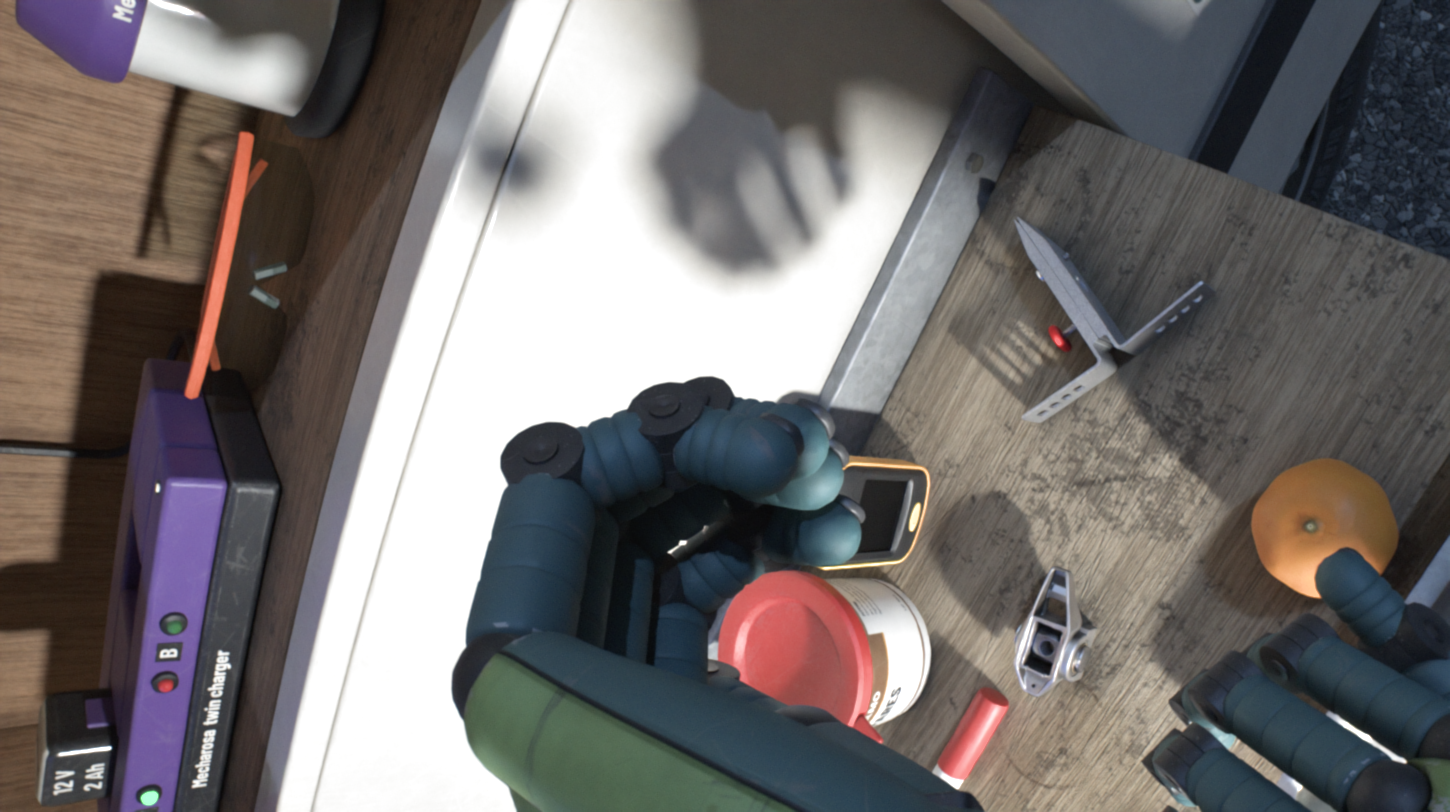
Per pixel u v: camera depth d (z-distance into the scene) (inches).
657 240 15.01
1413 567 12.80
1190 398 15.86
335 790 16.80
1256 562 14.66
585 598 5.26
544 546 4.58
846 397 20.02
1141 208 16.85
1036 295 18.44
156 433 16.21
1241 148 23.65
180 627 16.25
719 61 13.87
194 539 15.83
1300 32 22.53
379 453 13.69
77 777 18.12
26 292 20.55
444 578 15.85
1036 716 17.44
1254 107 22.26
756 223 16.23
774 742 3.32
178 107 20.84
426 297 12.86
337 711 15.87
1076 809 16.53
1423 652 7.17
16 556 23.55
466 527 15.58
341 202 15.73
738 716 3.47
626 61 12.85
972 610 18.83
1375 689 6.92
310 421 15.76
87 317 21.85
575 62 12.35
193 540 15.83
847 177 17.09
